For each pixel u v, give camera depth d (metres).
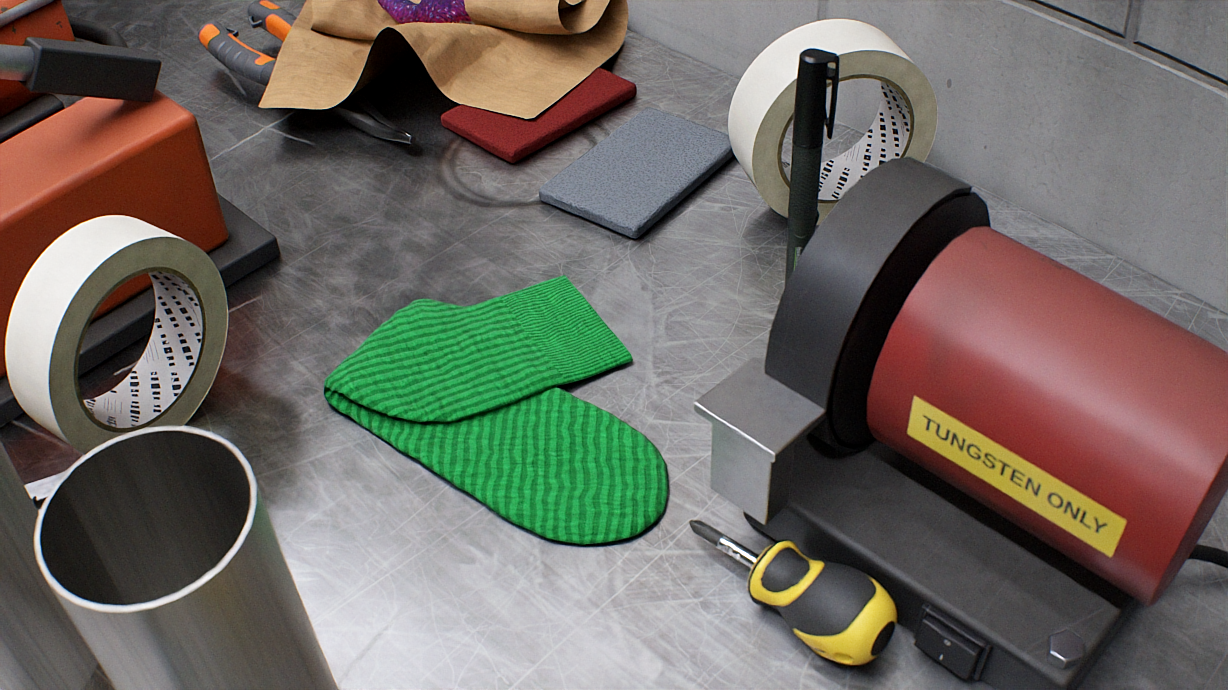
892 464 0.491
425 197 0.696
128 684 0.359
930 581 0.446
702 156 0.699
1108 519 0.381
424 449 0.541
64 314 0.474
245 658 0.364
